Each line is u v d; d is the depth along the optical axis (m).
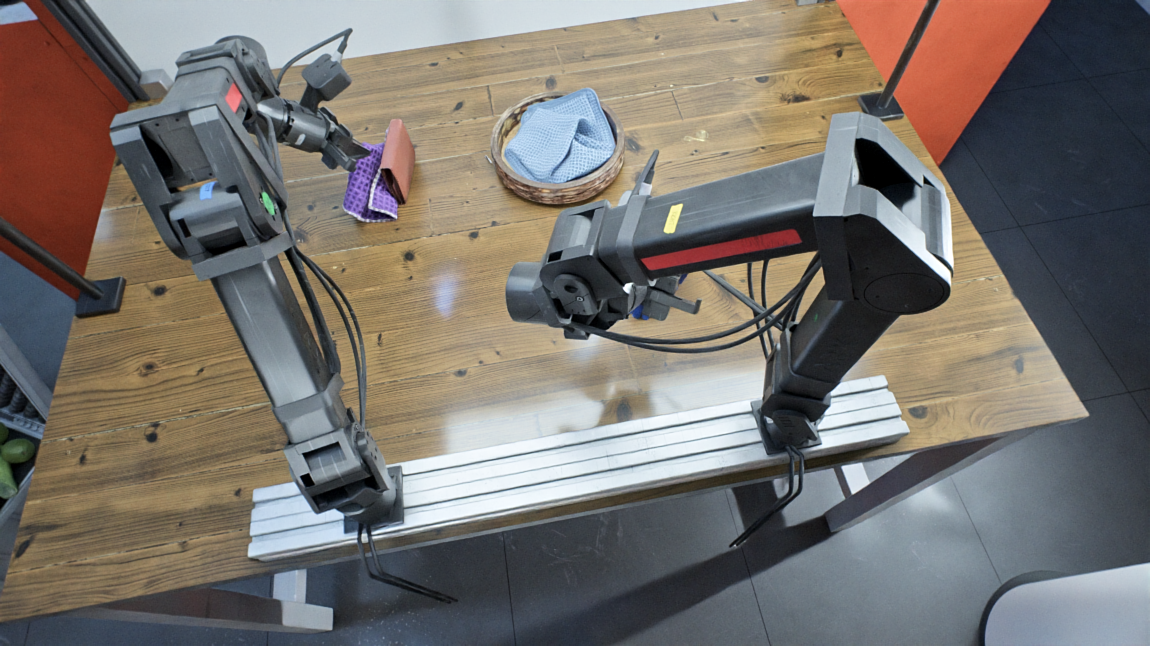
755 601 1.489
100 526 0.763
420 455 0.793
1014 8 1.524
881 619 1.461
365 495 0.649
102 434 0.821
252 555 0.702
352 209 0.939
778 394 0.616
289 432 0.597
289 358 0.575
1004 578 1.495
